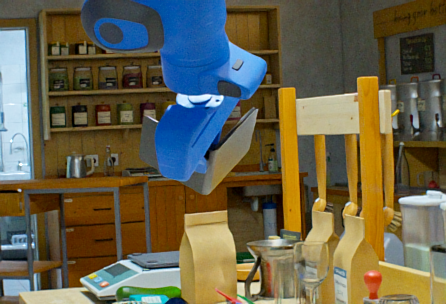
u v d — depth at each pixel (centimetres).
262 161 803.8
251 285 241.5
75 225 758.5
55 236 726.8
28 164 1061.2
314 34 825.5
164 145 132.6
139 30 126.3
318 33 826.5
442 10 660.9
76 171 741.9
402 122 673.9
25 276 590.0
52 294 239.1
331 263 204.0
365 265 190.9
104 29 127.5
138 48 128.0
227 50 132.0
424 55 701.0
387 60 756.8
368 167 218.3
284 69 818.0
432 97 641.0
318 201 262.1
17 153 1066.5
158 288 215.1
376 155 218.8
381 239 219.3
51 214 740.4
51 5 762.9
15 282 888.0
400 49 734.4
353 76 815.1
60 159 764.3
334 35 830.6
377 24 753.1
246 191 760.4
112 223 766.7
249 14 807.4
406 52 725.9
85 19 128.4
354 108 231.1
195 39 127.1
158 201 729.0
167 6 124.8
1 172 1049.8
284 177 265.0
